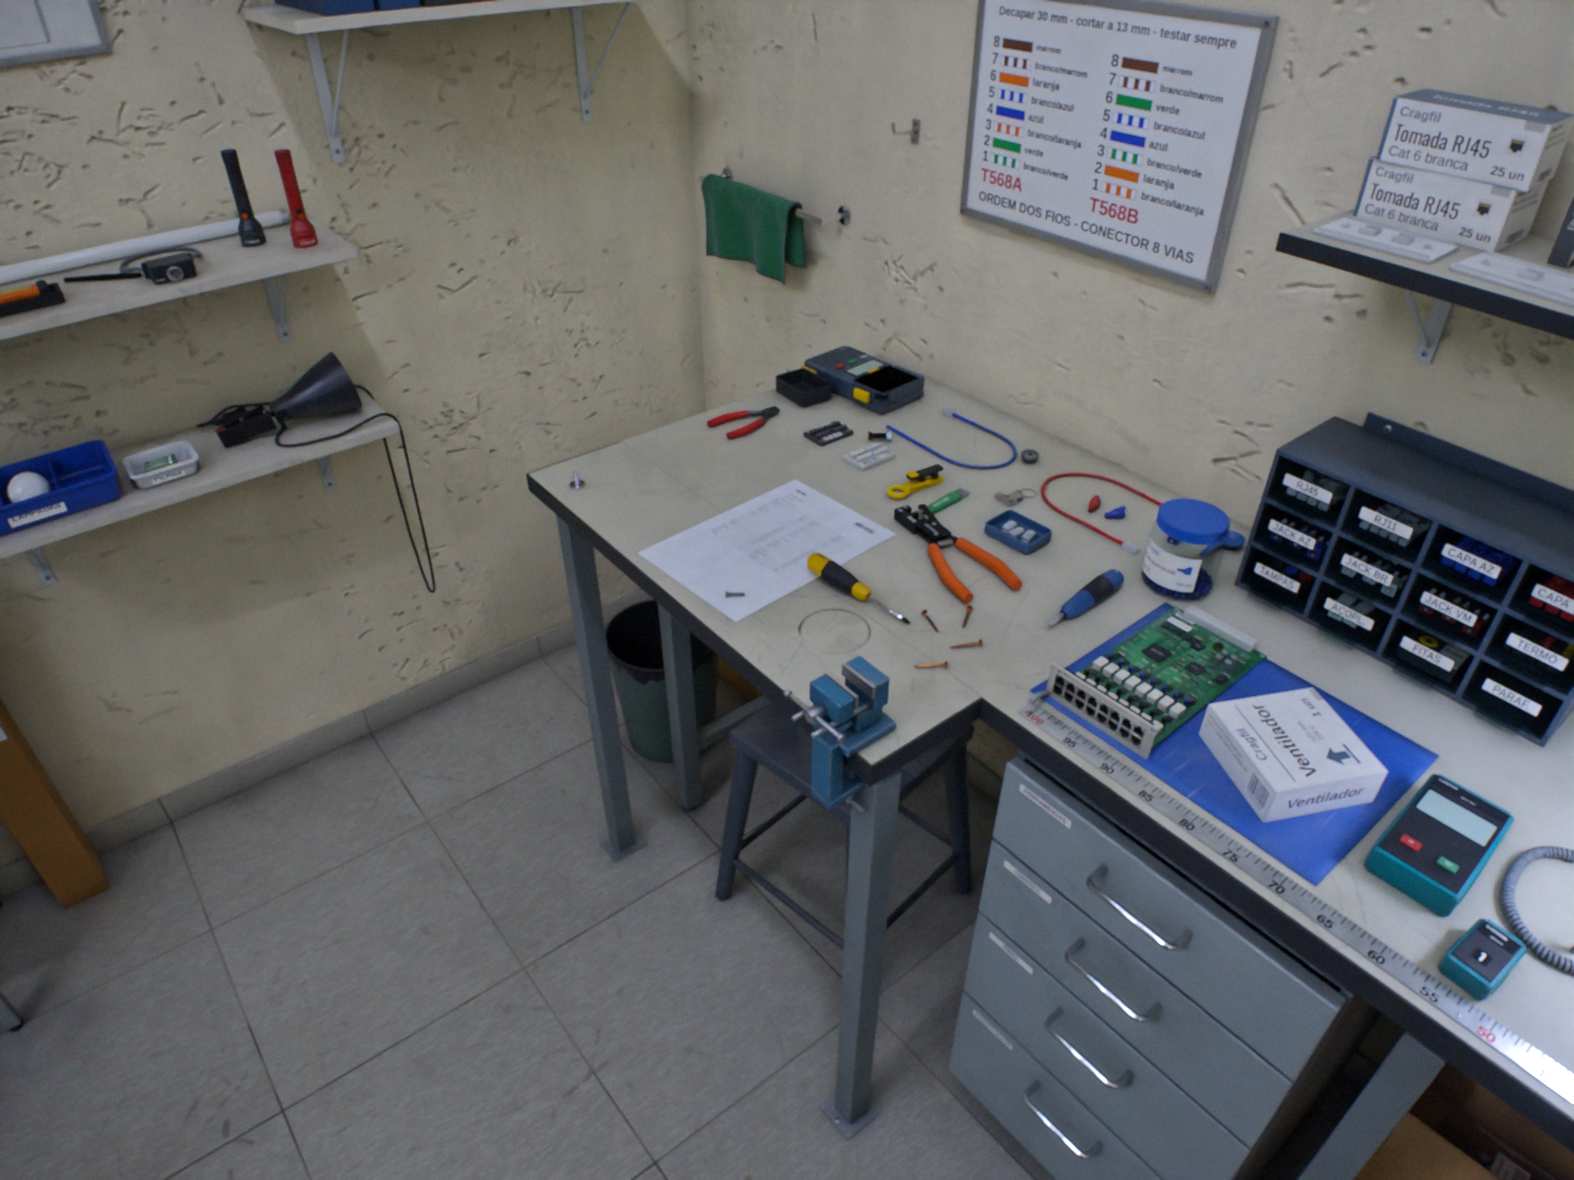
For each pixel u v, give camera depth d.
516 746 2.304
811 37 1.756
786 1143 1.584
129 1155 1.541
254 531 1.944
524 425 2.224
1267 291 1.286
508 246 2.005
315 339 1.849
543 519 2.377
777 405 1.751
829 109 1.790
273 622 2.058
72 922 1.896
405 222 1.853
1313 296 1.241
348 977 1.816
